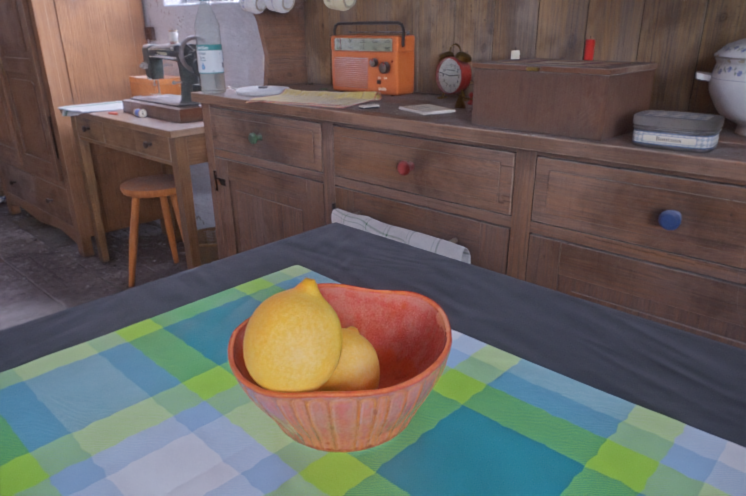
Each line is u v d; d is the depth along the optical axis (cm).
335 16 197.9
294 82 212.1
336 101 160.9
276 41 202.2
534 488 36.2
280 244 77.2
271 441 40.5
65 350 52.1
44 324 57.0
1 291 255.9
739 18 121.1
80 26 264.3
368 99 162.8
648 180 101.2
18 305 242.8
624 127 110.5
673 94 133.5
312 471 37.8
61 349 52.6
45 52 256.8
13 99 294.8
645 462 38.2
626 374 47.9
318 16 203.4
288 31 204.8
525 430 41.3
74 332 55.5
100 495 35.9
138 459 38.9
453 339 53.2
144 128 209.7
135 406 44.4
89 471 37.8
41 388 46.7
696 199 96.4
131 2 278.6
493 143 117.6
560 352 51.2
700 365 49.1
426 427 41.8
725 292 97.6
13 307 241.1
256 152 177.9
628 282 108.7
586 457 38.7
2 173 349.9
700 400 44.6
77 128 261.0
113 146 240.4
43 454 39.4
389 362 46.9
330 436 37.6
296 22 206.4
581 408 43.6
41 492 36.2
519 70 112.5
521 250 122.9
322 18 202.3
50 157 278.7
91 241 292.0
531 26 152.0
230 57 248.0
